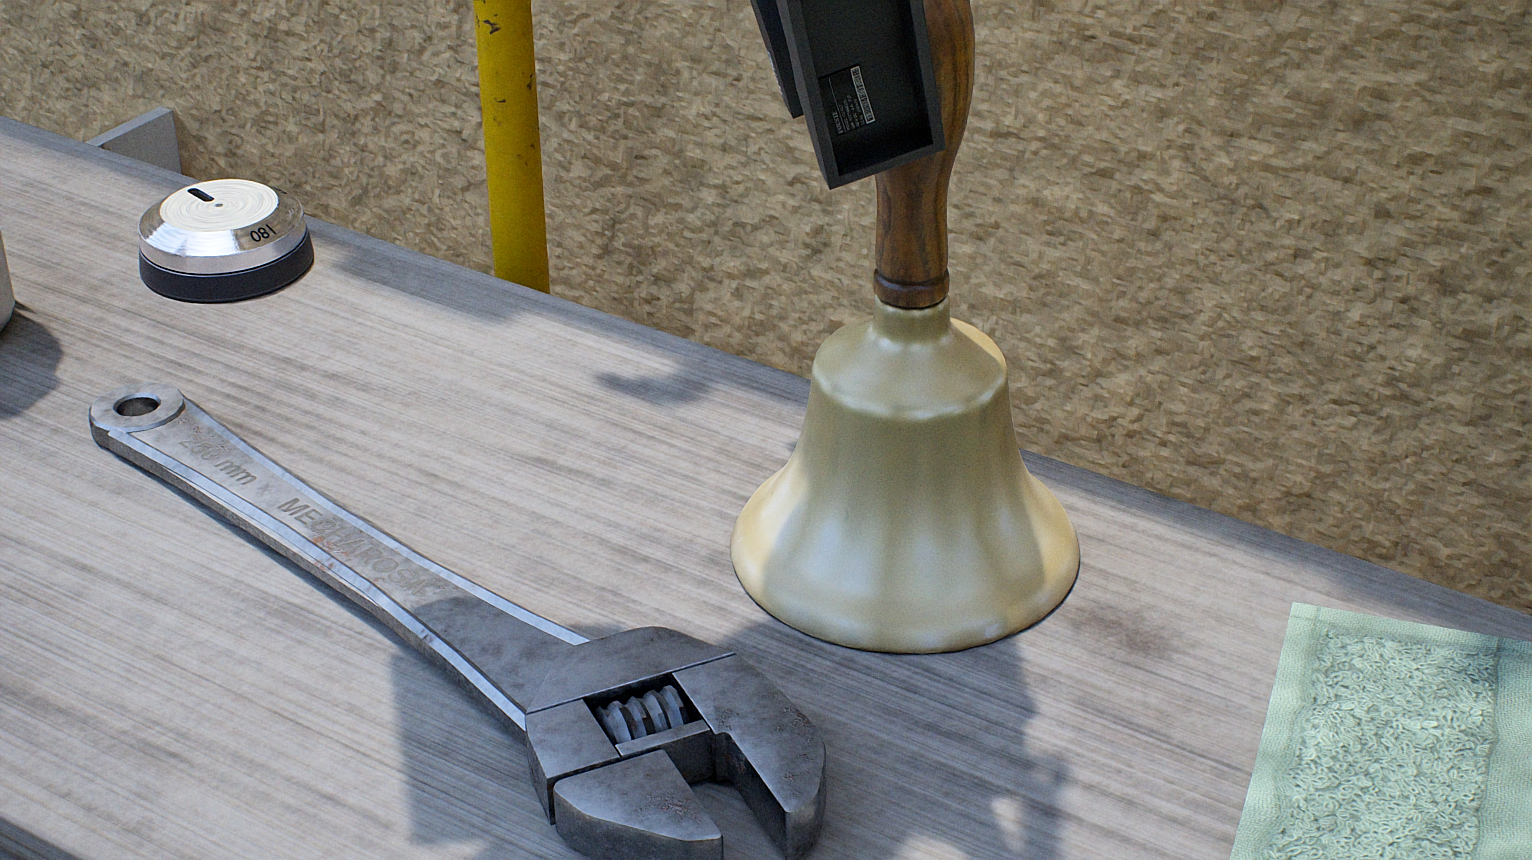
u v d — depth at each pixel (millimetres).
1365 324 620
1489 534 628
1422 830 489
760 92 696
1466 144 582
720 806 504
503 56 674
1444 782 501
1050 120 645
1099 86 632
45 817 503
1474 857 482
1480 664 535
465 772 514
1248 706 530
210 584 572
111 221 730
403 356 661
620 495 602
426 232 802
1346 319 622
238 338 670
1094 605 562
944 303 541
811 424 554
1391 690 527
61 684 541
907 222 525
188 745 522
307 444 624
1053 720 526
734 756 500
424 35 760
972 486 546
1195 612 559
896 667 543
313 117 807
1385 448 634
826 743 521
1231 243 631
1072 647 548
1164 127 626
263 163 832
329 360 659
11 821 504
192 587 571
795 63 477
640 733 505
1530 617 556
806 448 558
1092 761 515
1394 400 625
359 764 516
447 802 506
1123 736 522
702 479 608
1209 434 663
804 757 493
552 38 731
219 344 667
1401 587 566
